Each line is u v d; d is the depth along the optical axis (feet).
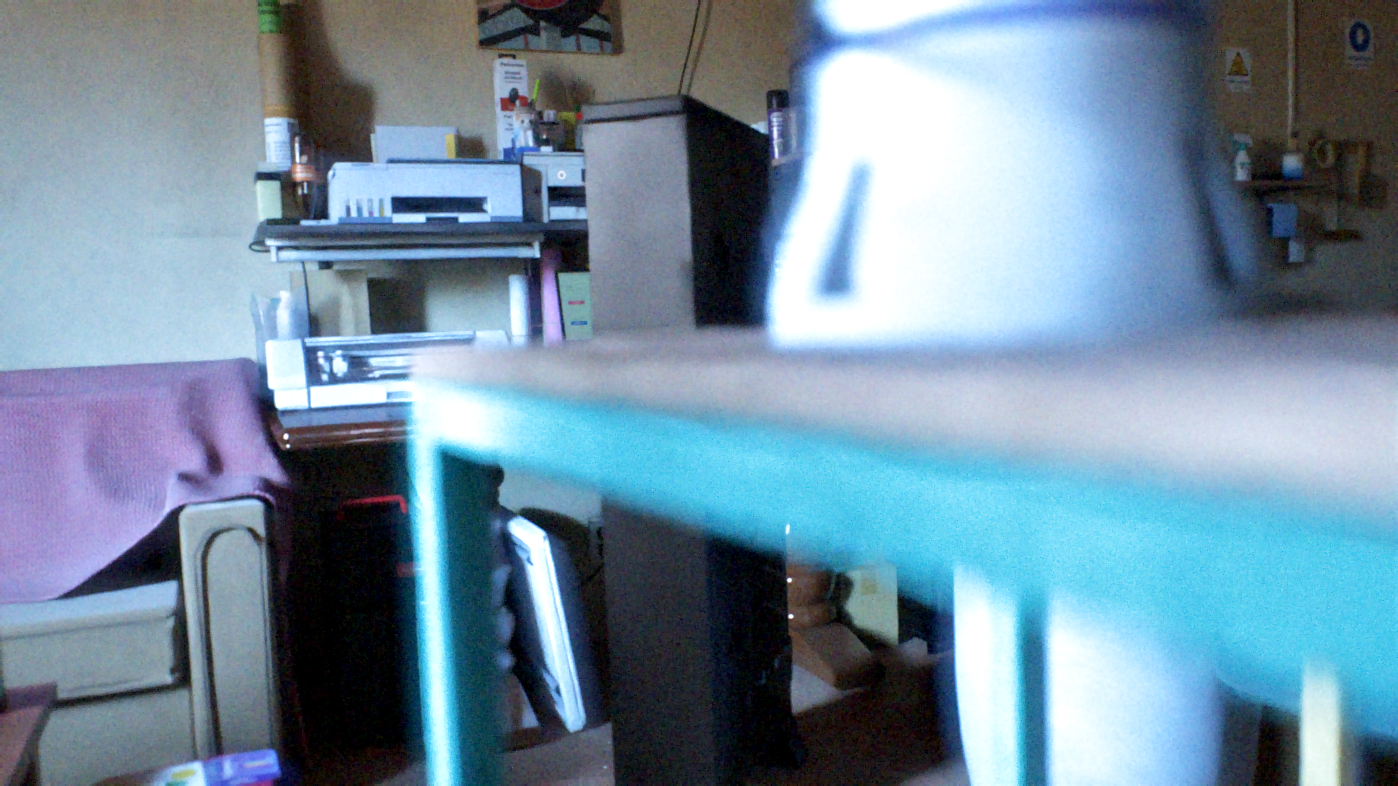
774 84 11.600
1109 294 1.301
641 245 6.328
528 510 10.868
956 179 1.361
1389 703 0.507
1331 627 0.529
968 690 6.497
